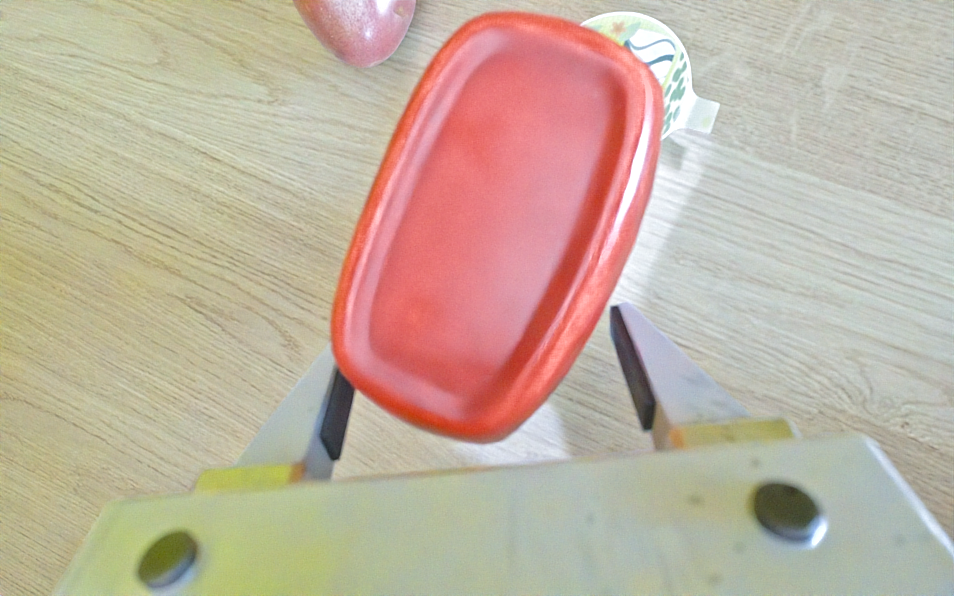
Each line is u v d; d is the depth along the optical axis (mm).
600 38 84
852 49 218
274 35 277
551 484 55
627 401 243
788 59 224
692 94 204
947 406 215
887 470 51
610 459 57
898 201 216
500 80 87
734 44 228
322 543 54
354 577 51
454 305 90
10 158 319
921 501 218
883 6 215
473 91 88
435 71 89
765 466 54
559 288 86
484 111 88
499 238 88
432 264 91
